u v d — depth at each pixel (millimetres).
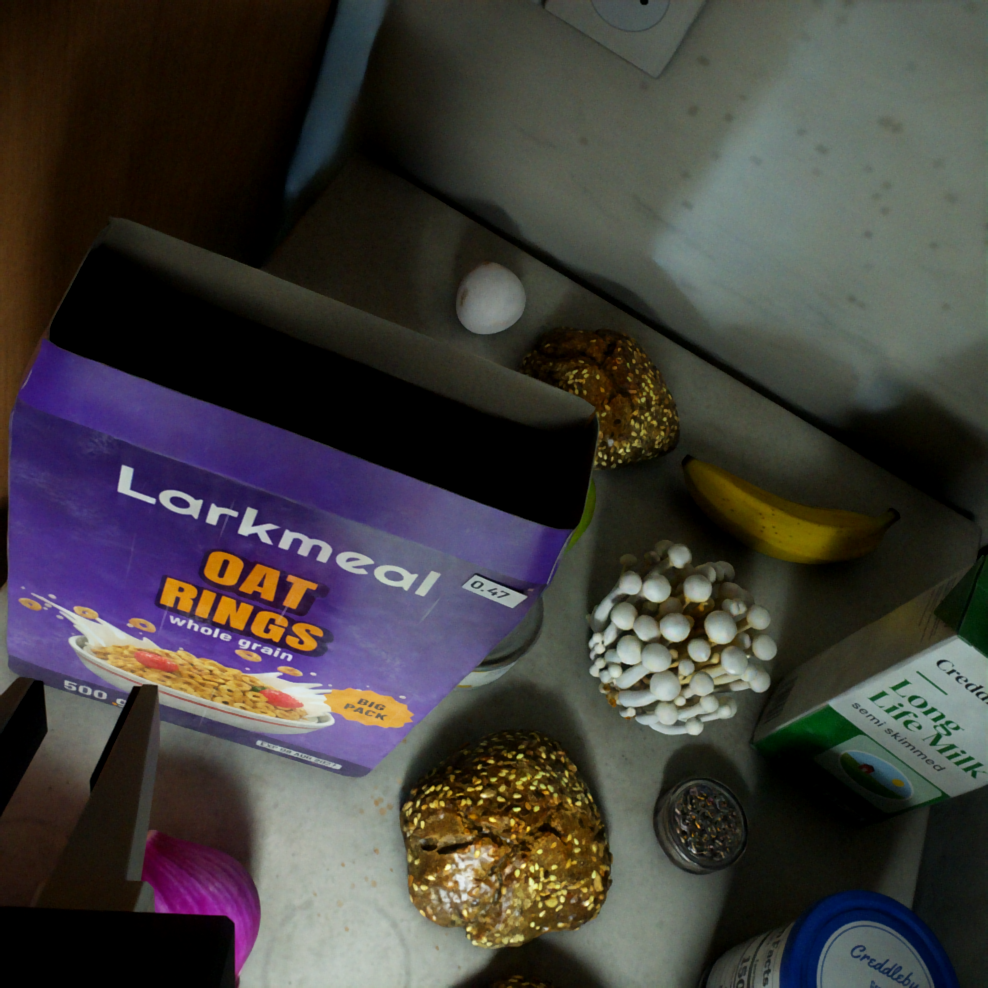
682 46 702
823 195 742
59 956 162
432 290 797
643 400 765
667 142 757
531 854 591
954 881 724
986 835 719
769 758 711
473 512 378
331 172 892
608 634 664
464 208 867
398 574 414
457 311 778
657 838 661
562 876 601
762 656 658
